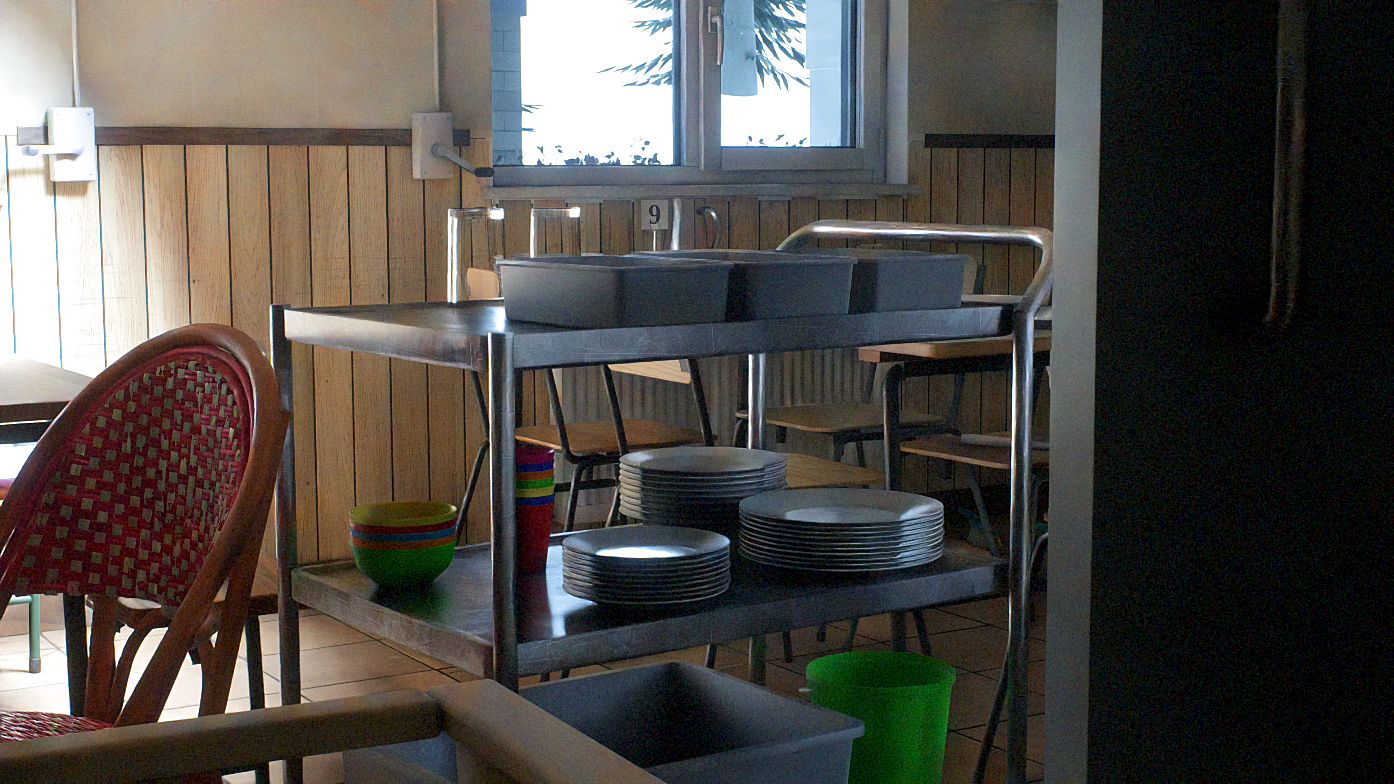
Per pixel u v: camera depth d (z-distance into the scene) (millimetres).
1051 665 953
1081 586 924
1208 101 910
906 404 5633
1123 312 906
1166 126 903
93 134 4305
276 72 4561
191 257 4497
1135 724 932
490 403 1941
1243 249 925
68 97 4319
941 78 5587
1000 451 3965
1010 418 5845
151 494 2149
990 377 5789
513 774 899
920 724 2410
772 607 2189
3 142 4257
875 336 2242
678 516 2491
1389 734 984
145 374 2164
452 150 4758
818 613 2229
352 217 4694
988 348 3217
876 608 2280
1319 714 968
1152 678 933
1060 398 934
